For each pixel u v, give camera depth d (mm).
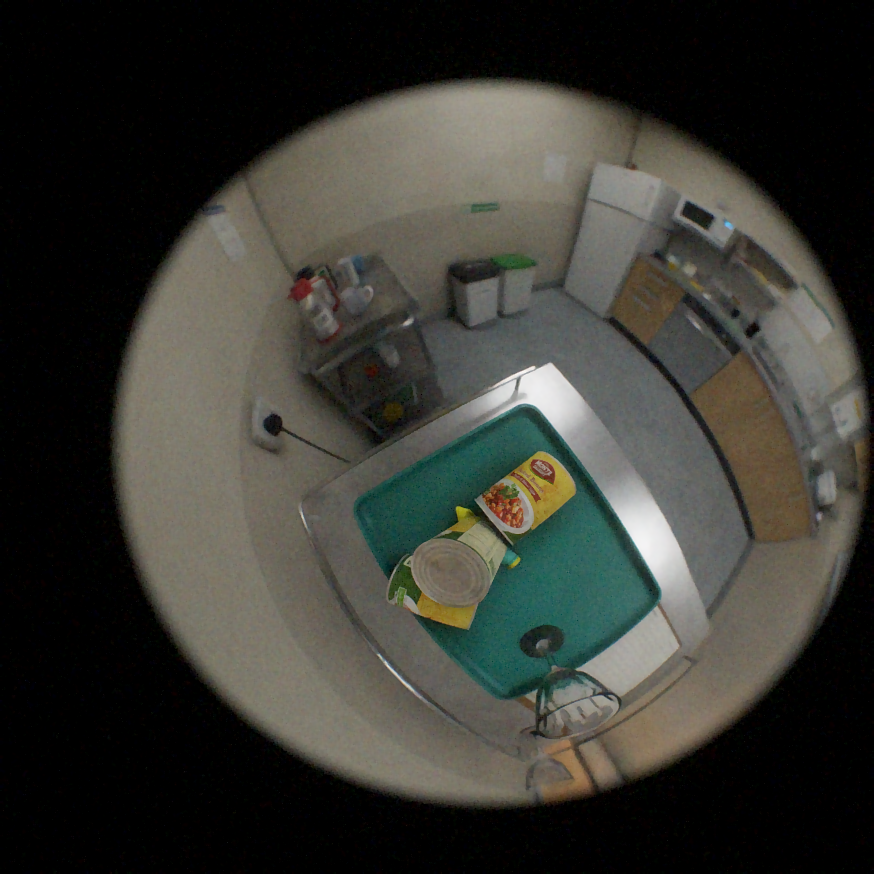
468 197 784
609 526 290
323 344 578
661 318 1259
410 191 598
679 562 281
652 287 1138
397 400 1312
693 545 1123
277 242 411
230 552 132
